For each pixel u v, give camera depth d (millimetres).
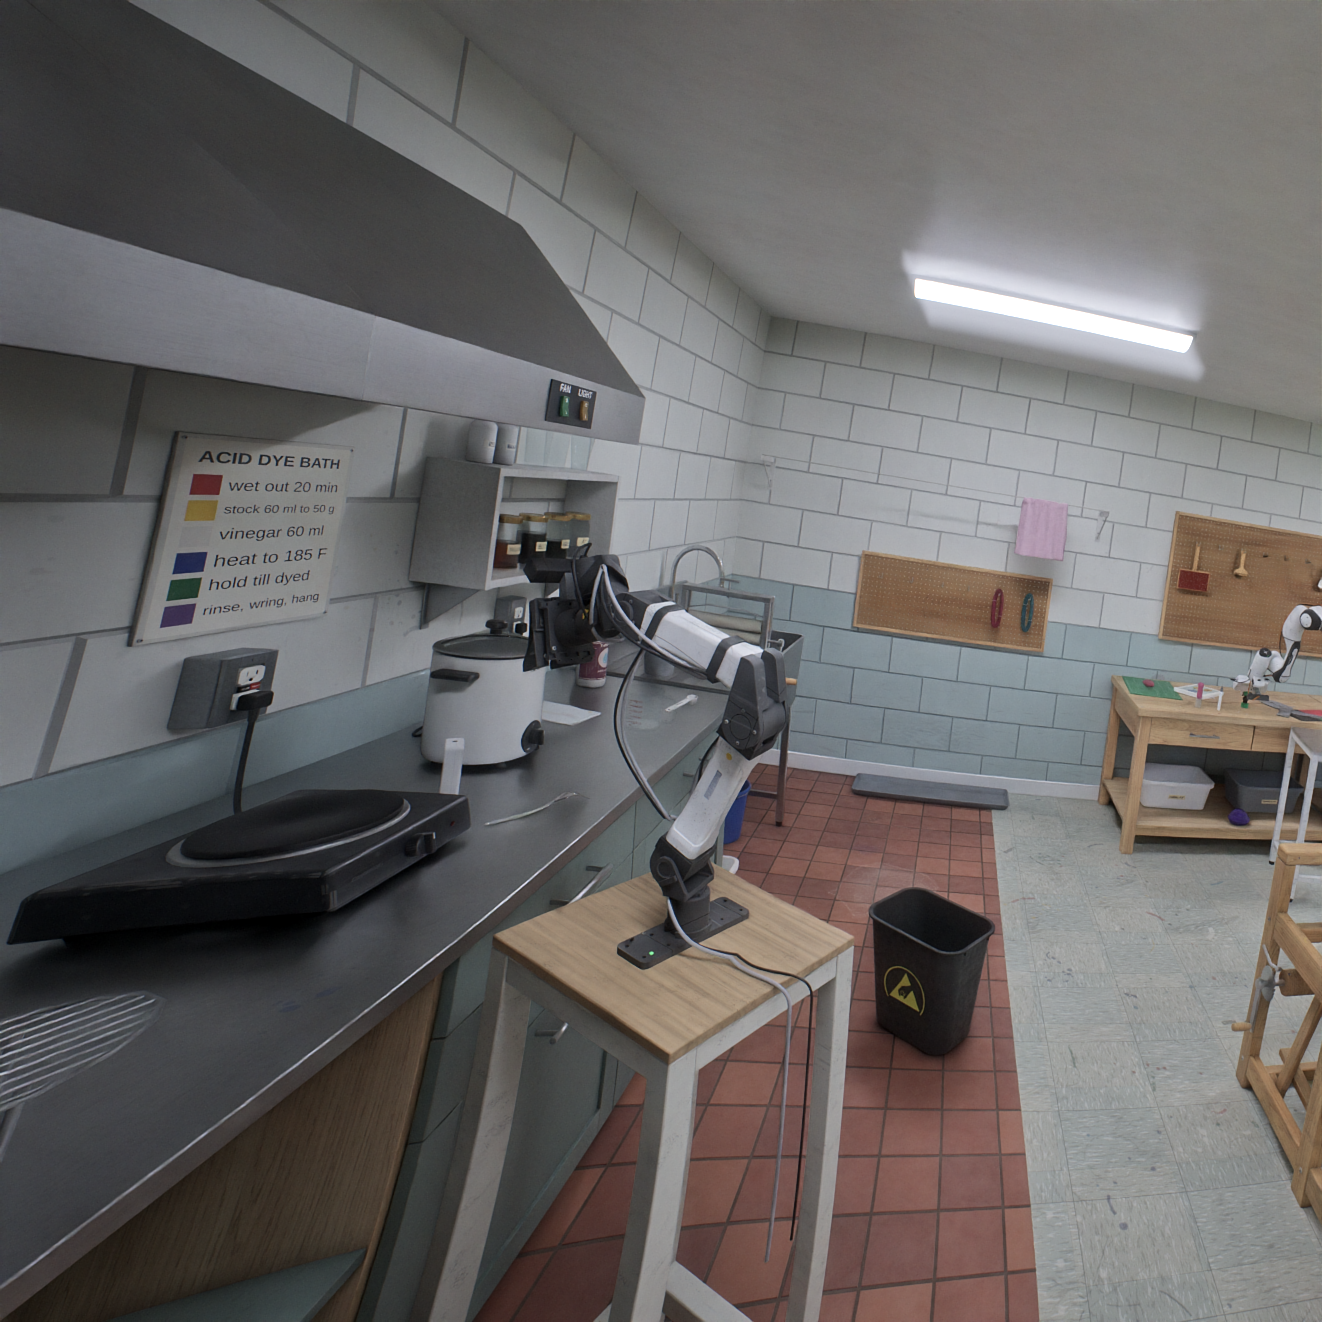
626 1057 808
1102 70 1330
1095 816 4225
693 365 2964
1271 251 2109
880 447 4137
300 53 1129
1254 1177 1755
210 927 892
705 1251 1347
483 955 998
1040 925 2924
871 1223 1460
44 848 1013
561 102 1632
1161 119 1482
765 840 3123
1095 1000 2470
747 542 3957
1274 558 4728
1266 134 1474
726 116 1645
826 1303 1294
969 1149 1710
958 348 4218
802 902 2705
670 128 1728
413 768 1325
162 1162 644
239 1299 885
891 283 3027
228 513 1109
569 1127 1337
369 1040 918
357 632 1356
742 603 3955
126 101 686
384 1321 962
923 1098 1853
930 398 4202
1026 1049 2144
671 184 2117
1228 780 4367
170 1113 682
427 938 903
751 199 2198
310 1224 913
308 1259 915
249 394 1116
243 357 639
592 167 1913
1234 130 1480
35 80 625
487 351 935
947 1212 1520
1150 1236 1543
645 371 2508
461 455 1575
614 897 1047
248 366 643
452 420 1530
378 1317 950
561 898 1203
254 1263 903
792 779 3867
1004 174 1854
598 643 2003
